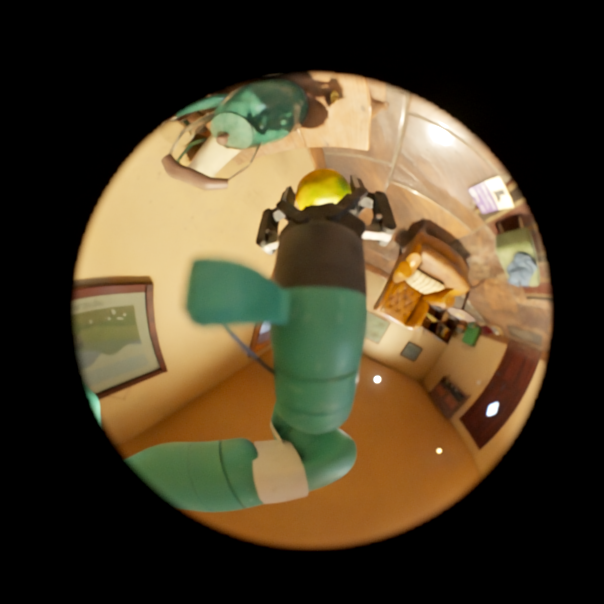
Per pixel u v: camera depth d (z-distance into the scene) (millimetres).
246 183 290
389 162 300
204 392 572
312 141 103
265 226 98
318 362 53
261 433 533
